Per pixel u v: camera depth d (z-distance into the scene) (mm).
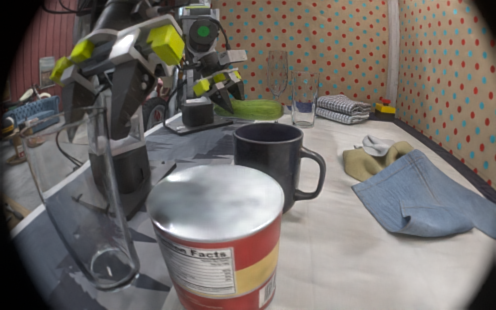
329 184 372
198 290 133
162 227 120
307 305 169
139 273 192
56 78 173
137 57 160
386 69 895
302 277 201
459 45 412
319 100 783
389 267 198
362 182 361
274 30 903
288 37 908
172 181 170
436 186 313
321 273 204
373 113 944
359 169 396
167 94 2179
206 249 117
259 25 902
